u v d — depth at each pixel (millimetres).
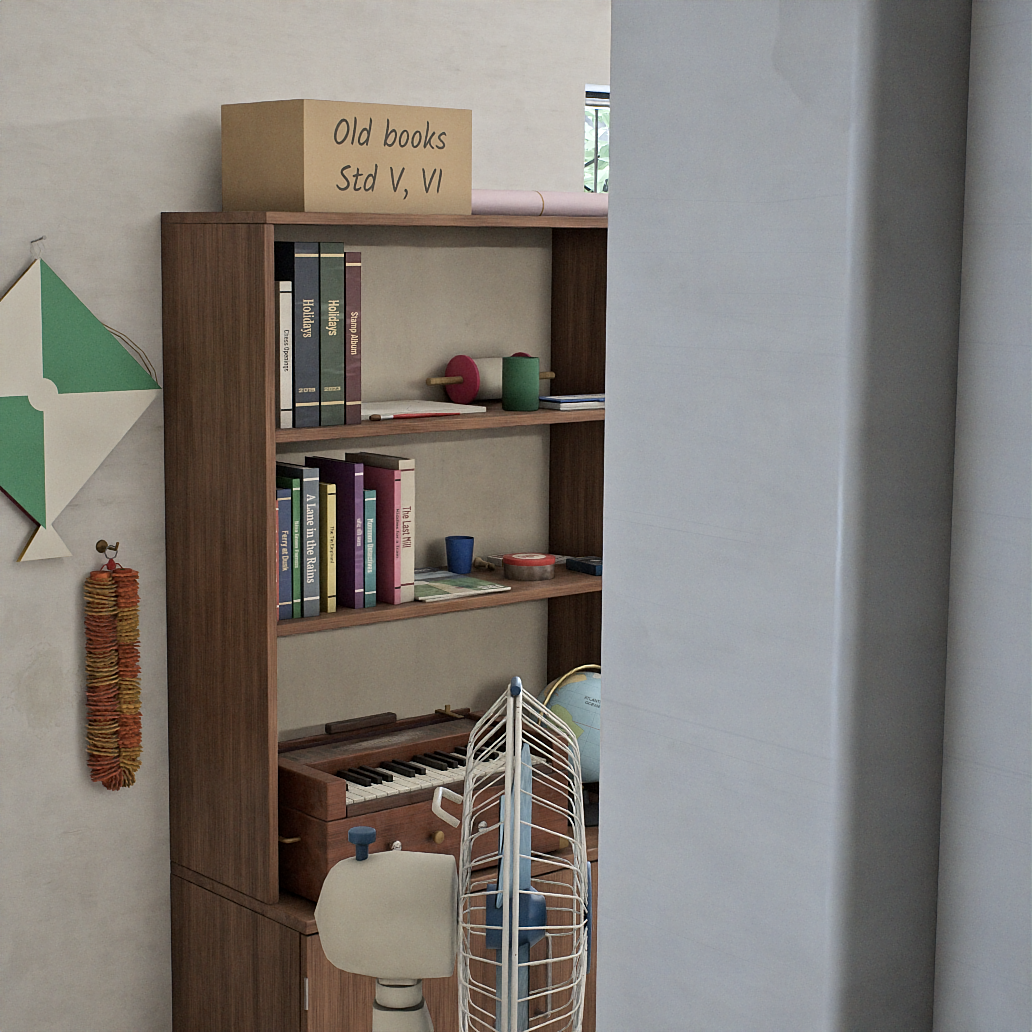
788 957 283
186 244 3204
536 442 3823
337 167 3141
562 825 3453
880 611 274
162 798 3381
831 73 265
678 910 299
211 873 3302
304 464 3484
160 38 3224
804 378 273
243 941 3244
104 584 3214
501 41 3674
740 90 277
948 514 281
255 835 3191
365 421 3270
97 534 3248
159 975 3415
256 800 3181
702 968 297
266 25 3349
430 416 3358
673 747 297
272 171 3158
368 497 3268
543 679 3901
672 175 288
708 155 283
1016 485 273
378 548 3339
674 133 287
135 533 3293
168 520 3314
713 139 282
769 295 276
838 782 274
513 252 3736
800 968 282
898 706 279
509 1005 1887
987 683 280
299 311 3131
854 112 263
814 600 274
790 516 276
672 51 286
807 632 276
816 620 274
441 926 1857
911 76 266
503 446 3771
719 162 281
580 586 3543
